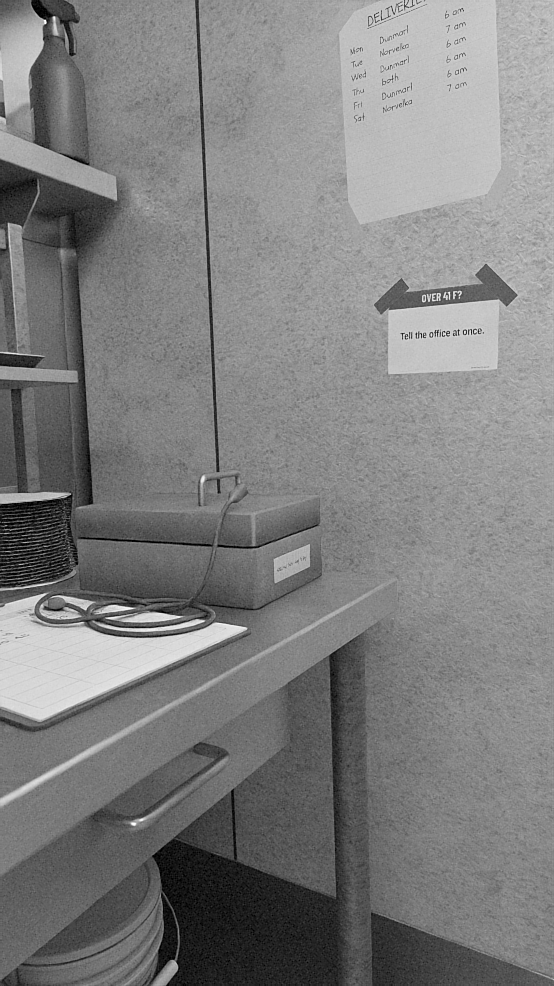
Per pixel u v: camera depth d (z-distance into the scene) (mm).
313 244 995
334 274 983
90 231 1221
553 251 829
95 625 609
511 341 866
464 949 988
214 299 1097
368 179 940
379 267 947
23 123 1252
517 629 901
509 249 855
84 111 1083
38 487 1081
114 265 1200
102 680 486
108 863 523
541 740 900
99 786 398
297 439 1045
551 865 911
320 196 981
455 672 952
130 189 1163
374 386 969
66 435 1263
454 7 858
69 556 882
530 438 866
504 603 906
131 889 935
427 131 892
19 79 1245
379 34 911
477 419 899
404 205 918
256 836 1172
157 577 726
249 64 1018
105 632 596
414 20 885
